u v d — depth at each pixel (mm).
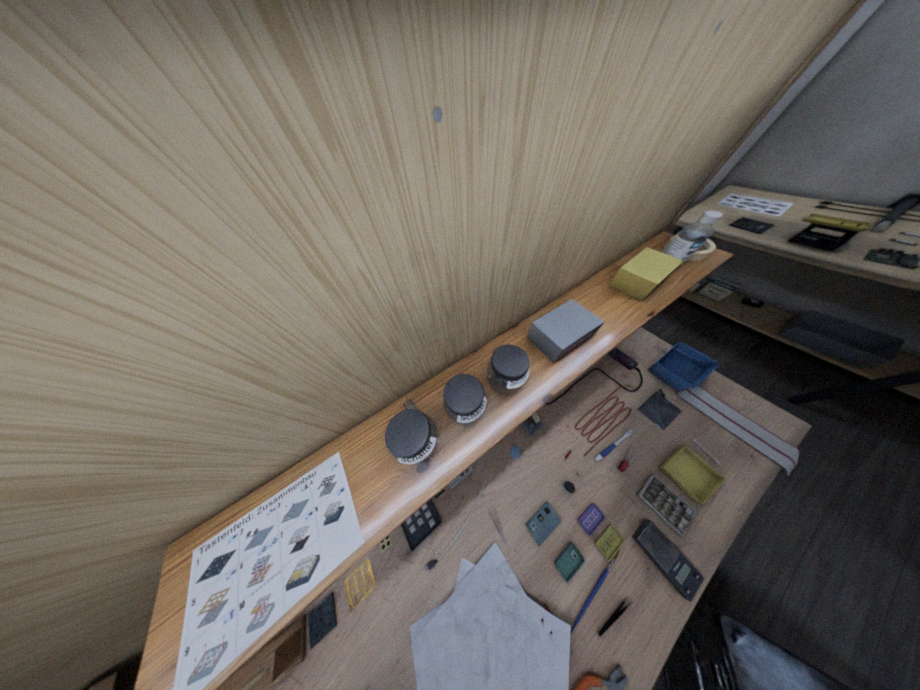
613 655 506
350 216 179
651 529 593
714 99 380
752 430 737
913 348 1479
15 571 241
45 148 106
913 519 1198
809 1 354
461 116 178
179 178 125
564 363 470
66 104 102
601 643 515
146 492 257
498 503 661
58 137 105
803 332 1530
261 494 368
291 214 159
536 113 213
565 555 589
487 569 583
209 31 106
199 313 169
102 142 110
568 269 504
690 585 542
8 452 171
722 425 748
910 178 1265
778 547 1141
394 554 614
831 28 449
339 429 399
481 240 281
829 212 1353
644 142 345
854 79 1257
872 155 1298
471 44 156
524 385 446
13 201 110
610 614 536
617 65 232
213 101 116
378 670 515
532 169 253
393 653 525
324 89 132
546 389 438
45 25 93
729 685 760
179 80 109
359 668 519
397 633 539
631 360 853
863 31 1210
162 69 106
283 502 358
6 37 92
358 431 415
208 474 290
